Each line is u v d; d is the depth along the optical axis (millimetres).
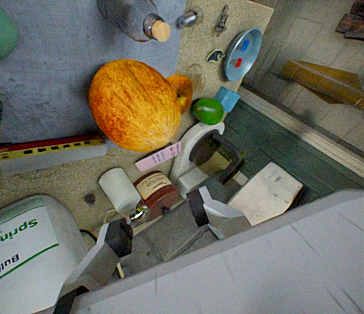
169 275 64
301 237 61
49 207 289
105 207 475
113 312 59
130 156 404
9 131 211
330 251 55
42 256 233
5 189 256
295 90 1483
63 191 334
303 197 368
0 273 216
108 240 100
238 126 1259
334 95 1203
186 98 367
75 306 65
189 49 317
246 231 71
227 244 68
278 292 51
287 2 1327
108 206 482
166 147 454
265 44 1534
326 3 1179
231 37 371
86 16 190
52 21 175
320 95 1361
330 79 1207
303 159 1146
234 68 449
